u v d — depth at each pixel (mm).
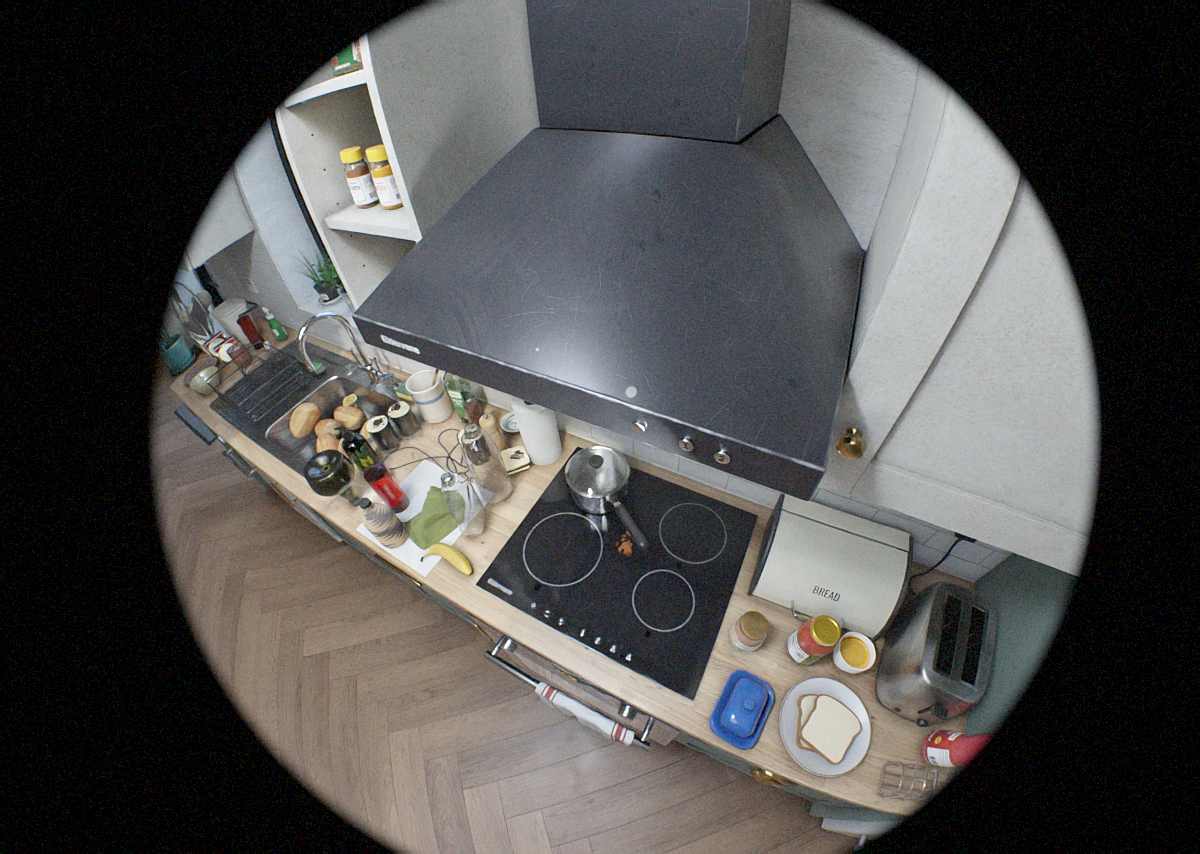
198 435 2671
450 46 490
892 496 517
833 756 733
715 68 361
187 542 2070
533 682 1037
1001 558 888
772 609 973
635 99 413
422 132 516
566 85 430
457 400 1319
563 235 440
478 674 1684
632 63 387
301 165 600
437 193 578
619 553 1075
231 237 1348
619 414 404
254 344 1602
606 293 415
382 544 1074
